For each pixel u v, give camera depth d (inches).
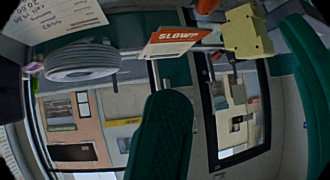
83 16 6.34
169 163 2.91
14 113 7.80
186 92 61.79
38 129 114.60
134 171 2.59
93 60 9.70
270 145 71.59
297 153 61.00
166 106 3.42
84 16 6.37
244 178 67.23
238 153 67.84
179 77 61.39
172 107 3.49
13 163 34.48
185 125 3.53
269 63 71.97
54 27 6.39
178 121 3.47
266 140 71.18
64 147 52.67
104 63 10.36
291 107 68.04
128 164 2.87
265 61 71.39
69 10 5.35
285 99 72.24
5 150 32.65
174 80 60.95
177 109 3.55
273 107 71.56
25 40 6.29
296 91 63.56
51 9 4.66
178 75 61.34
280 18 6.63
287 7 5.66
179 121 3.49
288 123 70.45
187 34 11.06
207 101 64.30
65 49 8.84
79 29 7.66
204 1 5.45
